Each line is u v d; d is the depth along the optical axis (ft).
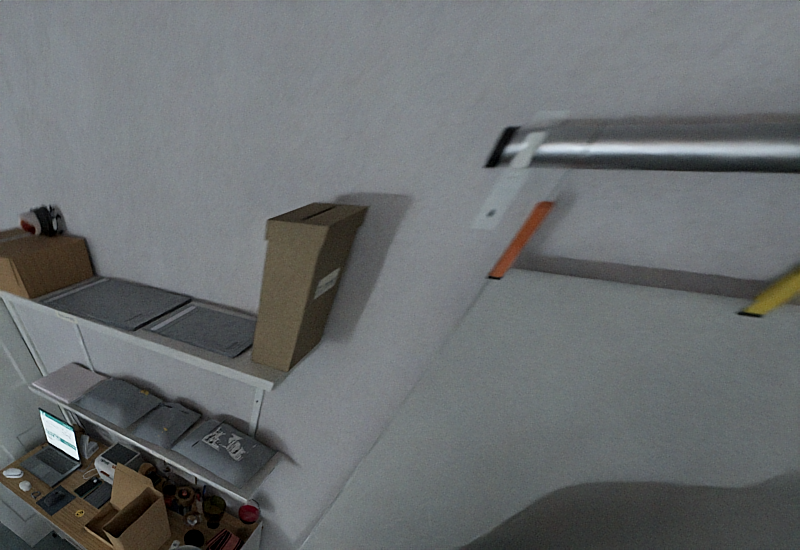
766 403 1.000
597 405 1.236
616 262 1.108
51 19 1.587
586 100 0.940
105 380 3.674
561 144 0.883
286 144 1.398
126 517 3.202
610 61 0.882
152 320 2.023
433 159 1.186
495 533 1.910
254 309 2.043
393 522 2.352
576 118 0.968
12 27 1.718
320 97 1.243
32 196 2.482
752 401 1.014
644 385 1.126
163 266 2.222
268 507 3.701
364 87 1.163
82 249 2.453
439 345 1.587
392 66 1.097
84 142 1.931
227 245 1.859
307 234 1.112
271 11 1.167
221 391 2.776
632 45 0.852
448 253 1.338
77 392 3.474
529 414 1.388
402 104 1.140
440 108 1.099
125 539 2.966
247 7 1.193
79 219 2.368
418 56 1.053
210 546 3.838
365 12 1.054
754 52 0.777
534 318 1.172
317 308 1.443
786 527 1.167
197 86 1.438
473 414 1.521
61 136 1.991
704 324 0.967
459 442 1.654
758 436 1.058
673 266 1.048
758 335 0.926
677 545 1.407
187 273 2.148
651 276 1.086
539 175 1.076
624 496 1.397
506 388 1.373
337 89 1.204
